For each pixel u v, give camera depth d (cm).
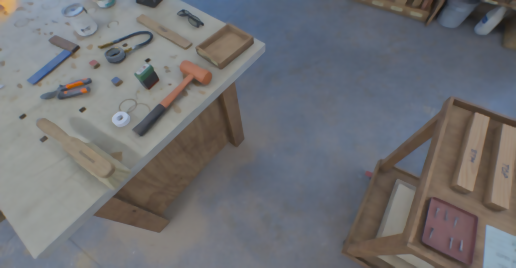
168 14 108.8
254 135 174.7
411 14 225.1
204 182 159.4
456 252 66.6
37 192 71.2
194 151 131.6
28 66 96.7
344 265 133.2
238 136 161.0
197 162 141.8
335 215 145.9
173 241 142.8
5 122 83.9
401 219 122.3
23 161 76.3
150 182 114.1
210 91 86.6
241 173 161.3
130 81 90.5
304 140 171.0
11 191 71.7
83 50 99.8
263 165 163.3
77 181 72.3
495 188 71.7
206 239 142.6
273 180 158.0
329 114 180.5
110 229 147.7
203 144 135.5
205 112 118.8
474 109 86.9
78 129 81.2
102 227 148.5
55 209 68.5
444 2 217.1
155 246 142.0
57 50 100.5
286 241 140.2
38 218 67.5
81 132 80.6
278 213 147.9
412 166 158.5
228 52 94.6
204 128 126.6
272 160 164.8
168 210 151.6
